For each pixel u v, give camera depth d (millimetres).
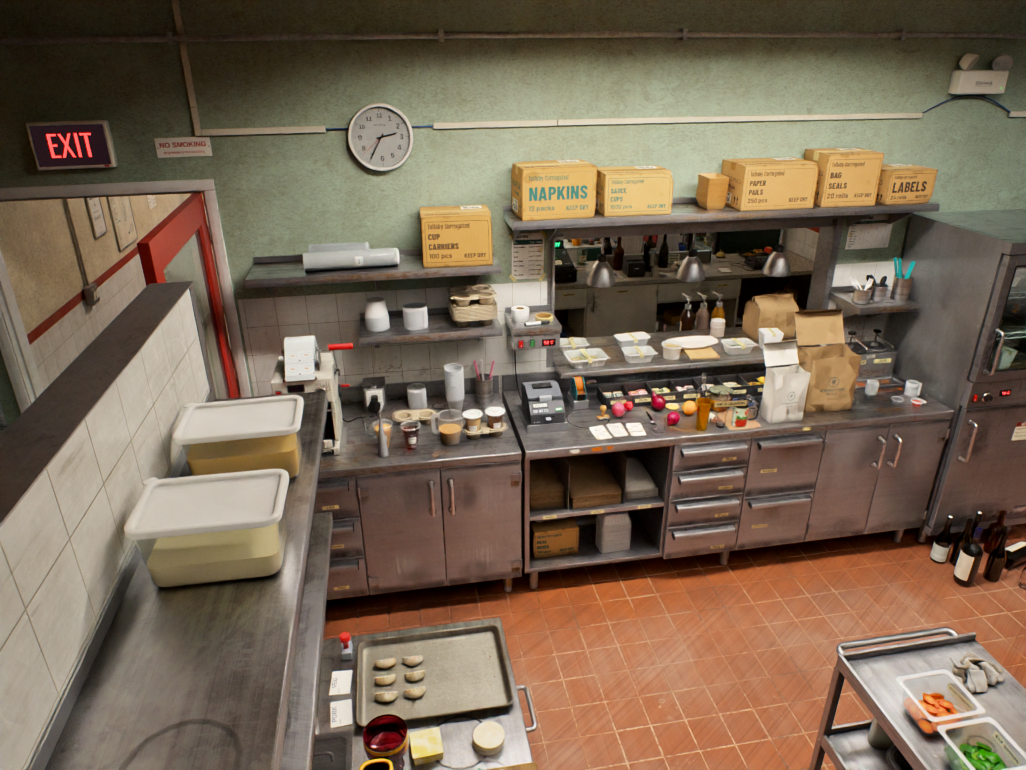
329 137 3347
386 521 3449
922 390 4022
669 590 3856
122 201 5457
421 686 2151
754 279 6617
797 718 3099
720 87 3556
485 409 3832
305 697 1500
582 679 3312
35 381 3678
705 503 3715
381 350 3825
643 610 3719
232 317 3603
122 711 998
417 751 1913
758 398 3922
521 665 3391
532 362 4005
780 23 3477
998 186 4045
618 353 4127
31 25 2966
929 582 3884
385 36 3165
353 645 2305
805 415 3733
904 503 3981
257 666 1072
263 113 3257
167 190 3311
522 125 3456
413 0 3172
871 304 3924
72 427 1099
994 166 3989
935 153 3897
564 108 3472
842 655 2268
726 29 3447
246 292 3578
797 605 3737
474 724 2028
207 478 1306
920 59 3667
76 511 1083
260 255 3515
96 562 1137
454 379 3600
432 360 3899
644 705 3174
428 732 1967
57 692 979
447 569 3631
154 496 1265
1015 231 3573
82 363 1331
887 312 3913
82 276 4674
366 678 2180
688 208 3637
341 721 2036
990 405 3740
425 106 3362
